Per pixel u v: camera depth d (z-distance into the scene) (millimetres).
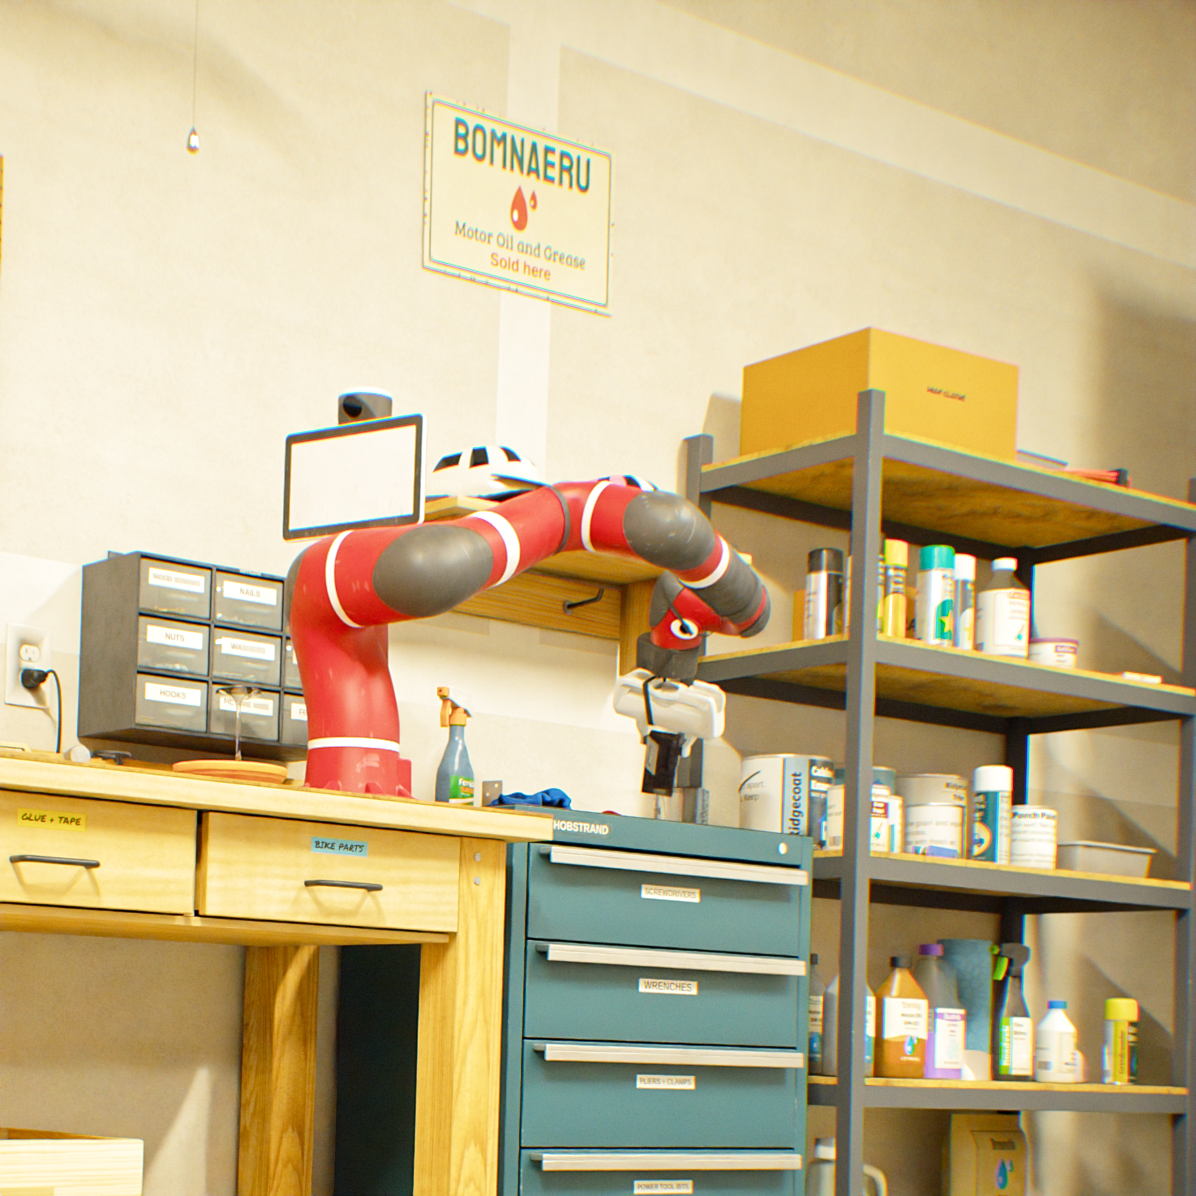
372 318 4122
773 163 4724
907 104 4961
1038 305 5215
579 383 4412
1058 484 4507
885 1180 4625
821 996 4390
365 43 4120
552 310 4373
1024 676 4445
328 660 3449
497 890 3528
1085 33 5308
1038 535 4998
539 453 4351
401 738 4150
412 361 4175
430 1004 3525
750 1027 3996
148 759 3835
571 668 4393
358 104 4110
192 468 3894
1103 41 5346
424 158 4196
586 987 3774
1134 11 5411
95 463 3784
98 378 3790
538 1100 3710
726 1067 3961
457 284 4238
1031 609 5112
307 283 4040
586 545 3606
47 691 3718
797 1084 4066
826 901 4802
